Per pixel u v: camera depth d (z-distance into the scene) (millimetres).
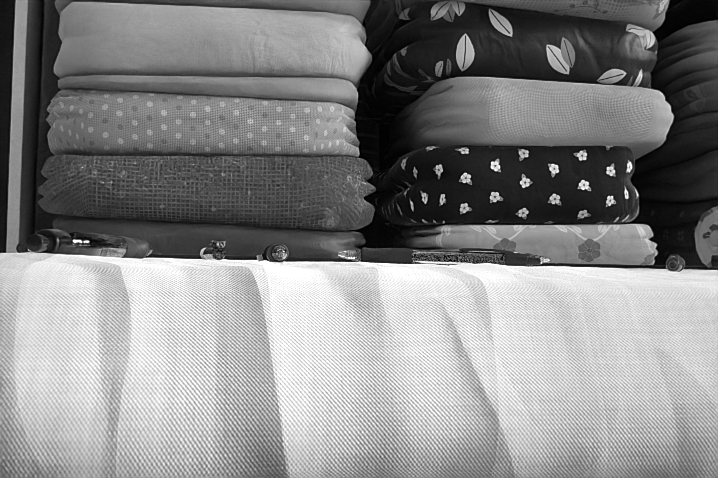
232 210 893
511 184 948
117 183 870
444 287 237
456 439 212
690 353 231
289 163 908
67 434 196
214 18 889
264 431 205
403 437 211
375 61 1116
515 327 229
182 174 884
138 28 884
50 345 208
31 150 1302
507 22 961
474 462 213
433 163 943
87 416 198
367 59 967
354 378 215
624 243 964
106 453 197
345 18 935
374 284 236
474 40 949
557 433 215
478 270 269
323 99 917
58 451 195
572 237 954
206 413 203
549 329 230
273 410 207
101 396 201
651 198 1192
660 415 220
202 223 910
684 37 1061
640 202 1263
